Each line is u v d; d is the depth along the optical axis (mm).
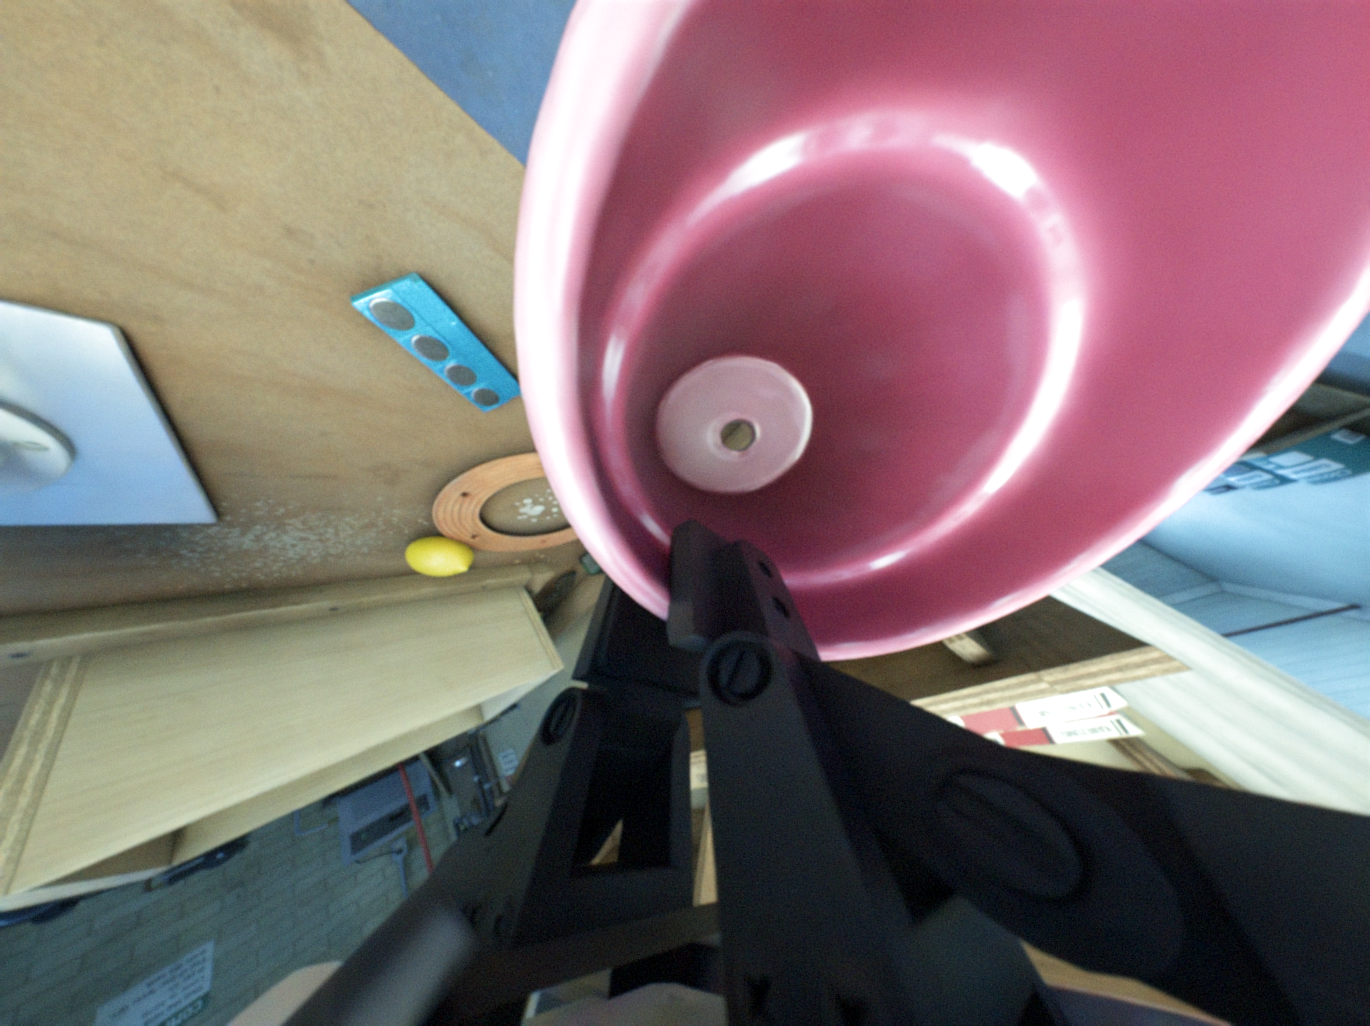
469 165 158
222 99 118
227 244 146
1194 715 266
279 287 164
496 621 488
